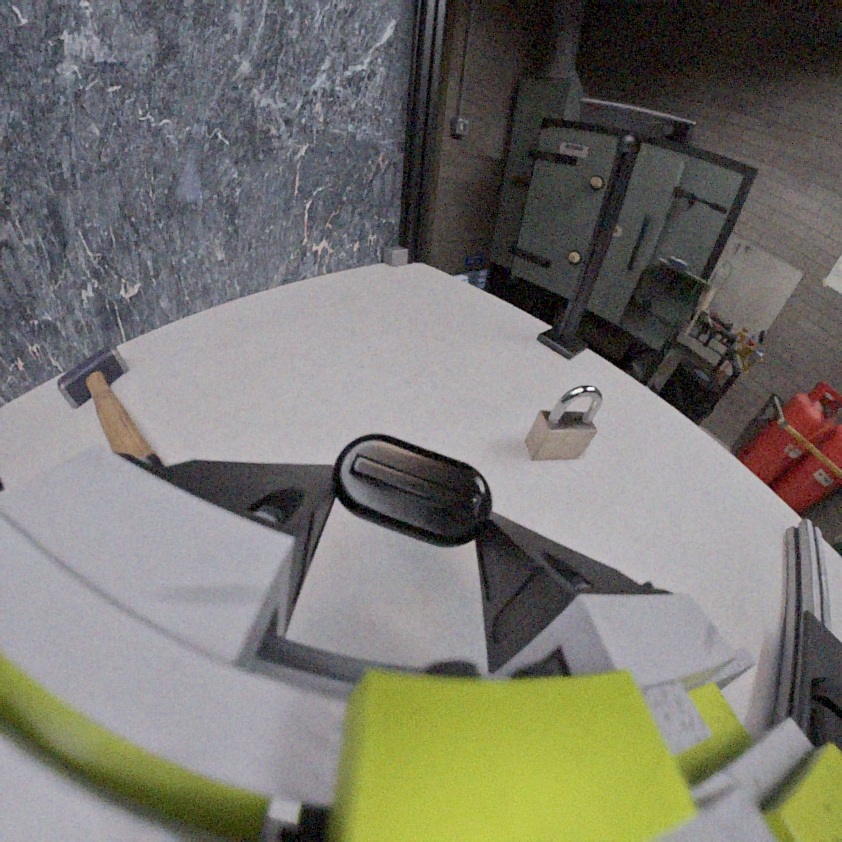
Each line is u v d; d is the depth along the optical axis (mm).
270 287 466
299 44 218
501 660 55
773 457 1022
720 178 570
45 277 196
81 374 222
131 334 335
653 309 1039
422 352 344
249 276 428
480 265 1917
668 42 624
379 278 517
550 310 2196
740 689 88
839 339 684
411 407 276
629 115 169
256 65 212
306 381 292
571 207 1002
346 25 223
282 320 383
